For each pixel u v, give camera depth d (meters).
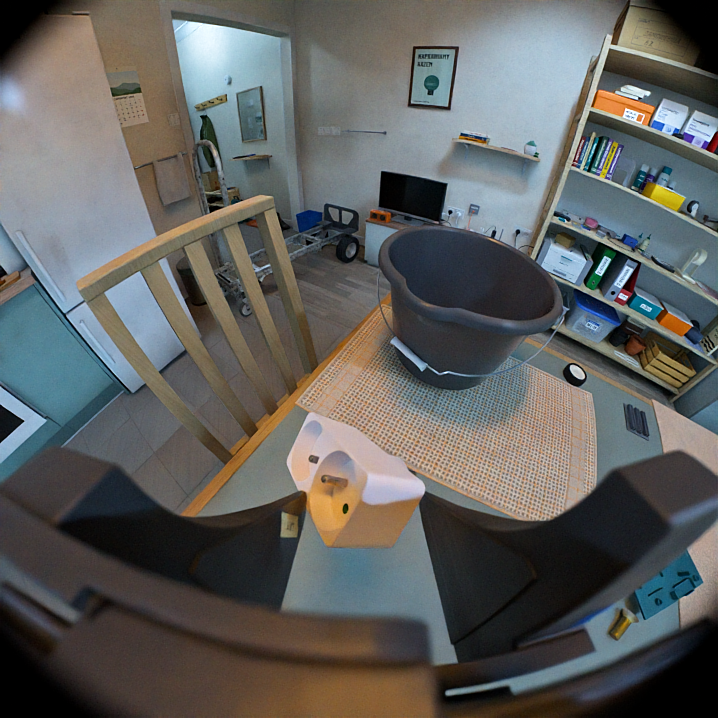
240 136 2.467
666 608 0.181
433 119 1.510
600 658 0.164
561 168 1.149
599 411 0.477
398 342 0.479
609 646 0.172
